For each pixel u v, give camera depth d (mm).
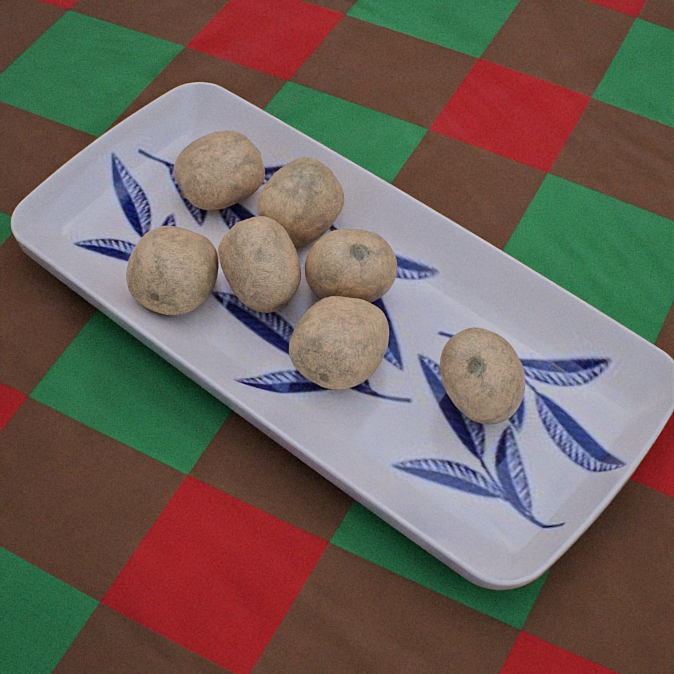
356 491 557
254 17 812
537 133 741
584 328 621
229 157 666
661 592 555
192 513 584
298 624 549
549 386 618
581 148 733
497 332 638
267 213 645
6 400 624
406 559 568
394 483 580
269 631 547
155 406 621
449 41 795
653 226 694
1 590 558
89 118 753
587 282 669
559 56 786
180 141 726
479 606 553
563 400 612
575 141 737
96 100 763
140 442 608
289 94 763
